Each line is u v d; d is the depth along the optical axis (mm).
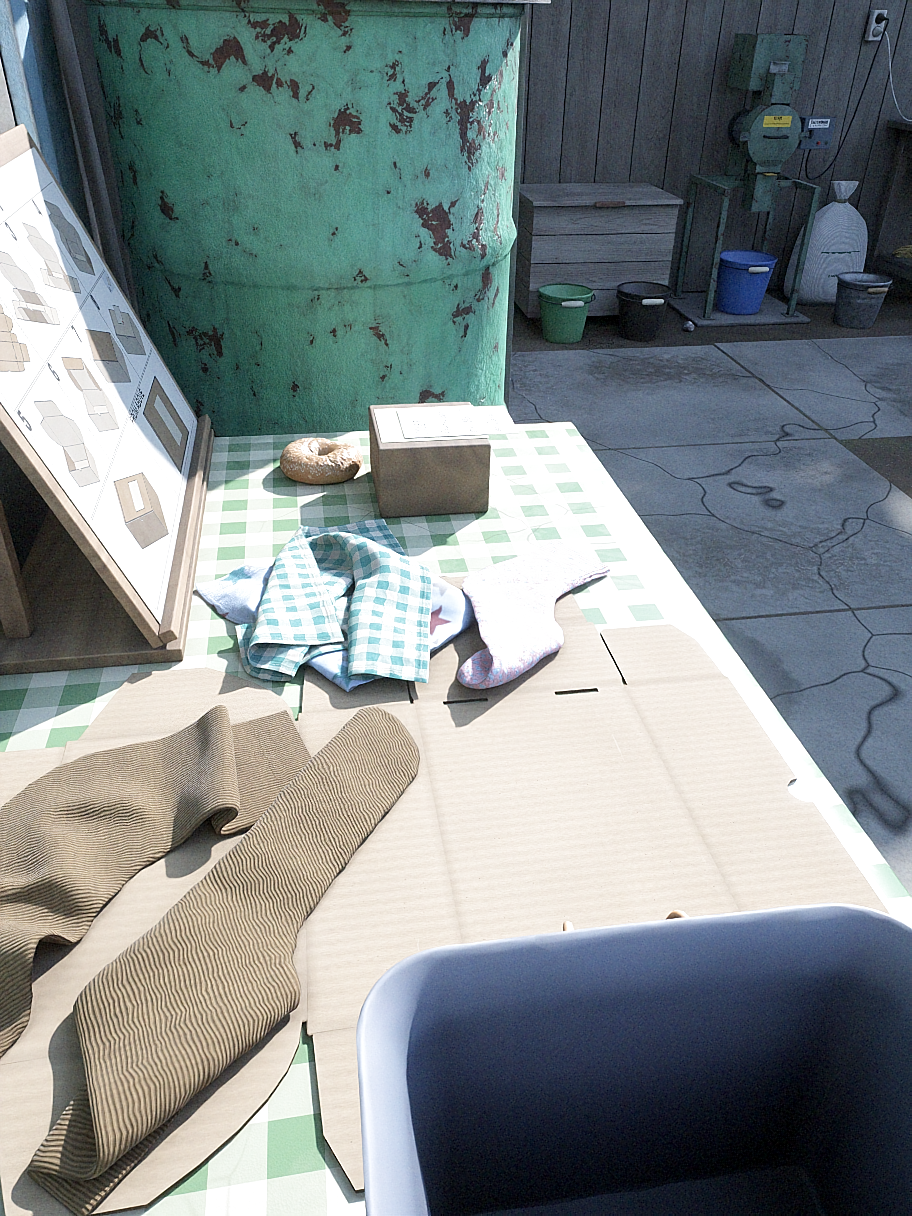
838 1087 382
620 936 347
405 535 908
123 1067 428
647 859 562
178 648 720
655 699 693
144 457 844
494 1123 366
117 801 581
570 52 4032
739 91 4226
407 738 642
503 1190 387
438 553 879
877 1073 361
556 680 710
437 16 1043
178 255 1157
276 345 1179
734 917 353
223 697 685
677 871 555
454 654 736
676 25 4046
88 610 762
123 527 729
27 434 634
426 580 793
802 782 626
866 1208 365
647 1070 364
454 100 1102
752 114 3949
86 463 710
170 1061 430
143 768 614
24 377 667
